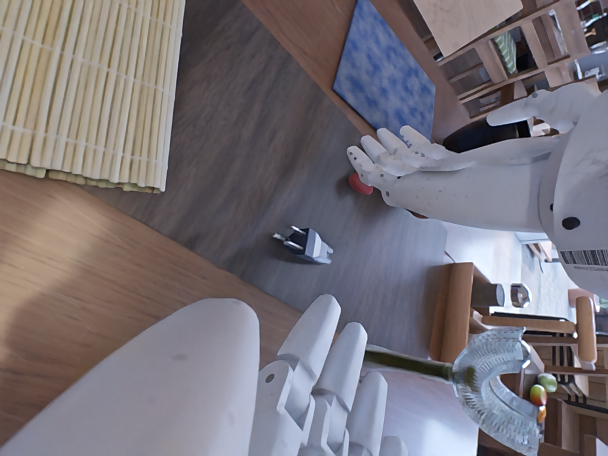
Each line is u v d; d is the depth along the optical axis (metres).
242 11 0.272
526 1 1.703
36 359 0.155
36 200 0.164
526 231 0.129
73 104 0.174
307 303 0.274
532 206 0.120
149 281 0.195
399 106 0.423
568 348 1.833
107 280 0.180
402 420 0.340
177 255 0.209
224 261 0.229
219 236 0.229
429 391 0.382
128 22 0.199
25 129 0.158
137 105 0.196
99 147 0.178
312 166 0.301
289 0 0.316
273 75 0.285
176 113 0.220
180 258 0.210
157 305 0.196
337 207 0.316
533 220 0.122
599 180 0.089
